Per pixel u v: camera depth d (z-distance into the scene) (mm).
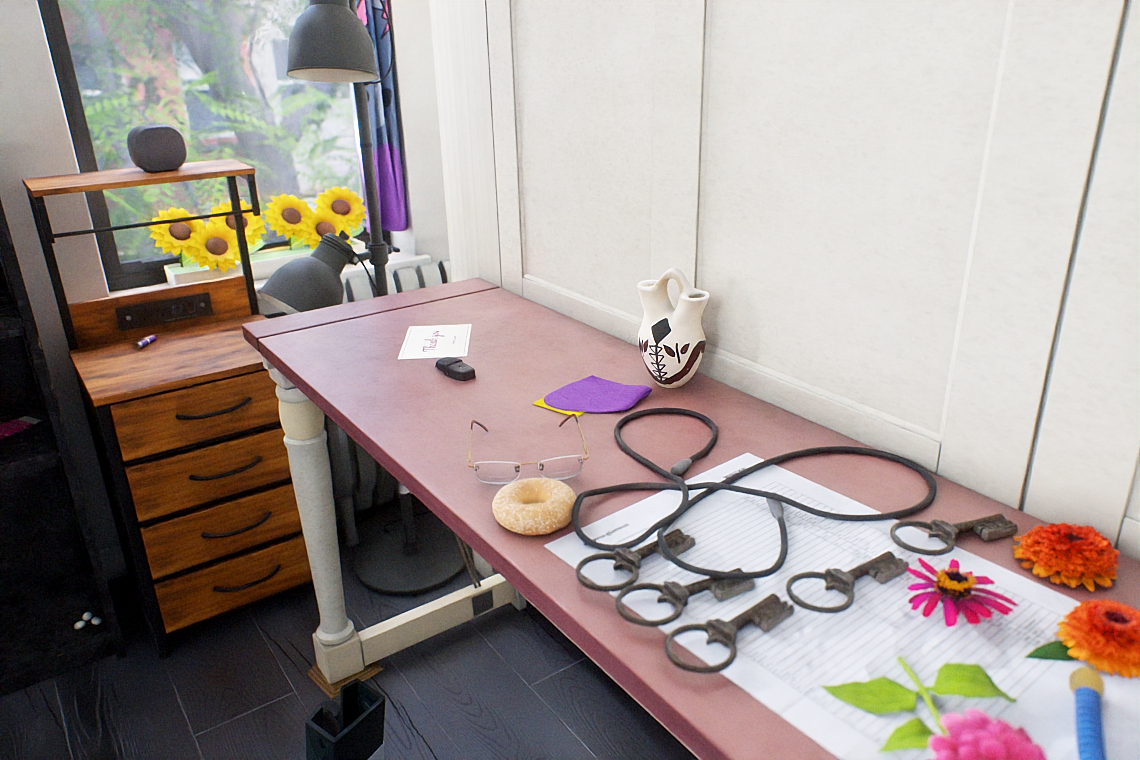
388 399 1177
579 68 1315
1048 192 788
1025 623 721
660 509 897
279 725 1657
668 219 1220
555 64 1363
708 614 739
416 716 1669
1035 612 733
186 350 1824
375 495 2301
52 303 1864
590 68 1294
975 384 893
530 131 1466
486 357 1315
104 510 2057
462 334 1411
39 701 1735
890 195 929
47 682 1784
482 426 1063
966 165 852
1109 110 732
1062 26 747
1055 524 809
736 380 1185
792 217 1046
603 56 1263
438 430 1084
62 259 1850
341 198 2257
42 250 1824
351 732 1248
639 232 1291
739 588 759
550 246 1501
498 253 1642
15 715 1702
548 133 1424
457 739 1613
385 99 2162
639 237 1294
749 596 760
